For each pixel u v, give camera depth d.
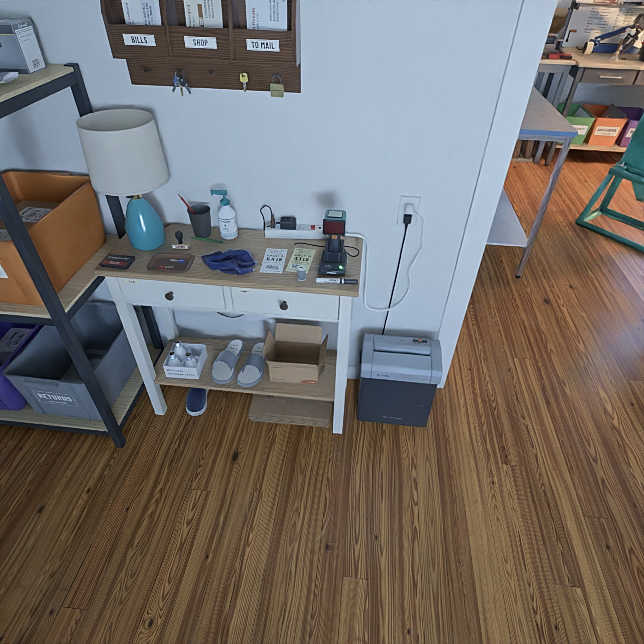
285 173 1.553
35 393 1.739
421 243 1.672
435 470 1.821
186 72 1.365
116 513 1.661
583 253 3.111
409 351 1.818
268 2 1.210
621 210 3.623
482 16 1.204
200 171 1.582
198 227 1.602
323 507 1.694
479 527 1.648
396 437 1.937
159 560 1.540
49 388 1.701
